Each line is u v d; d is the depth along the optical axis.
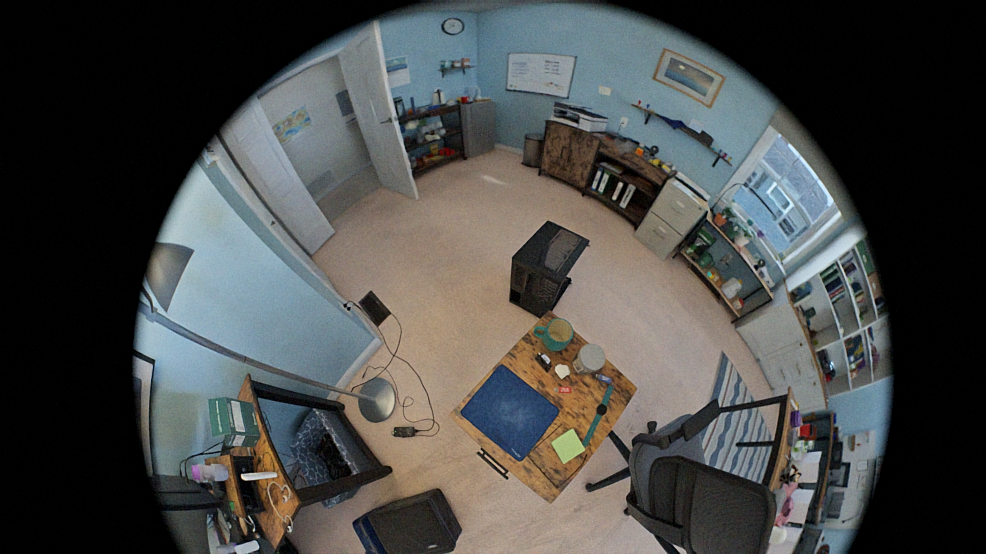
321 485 0.509
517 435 0.601
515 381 0.639
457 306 1.335
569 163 1.475
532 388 0.636
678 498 0.478
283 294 0.481
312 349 0.777
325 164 1.361
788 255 0.652
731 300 1.412
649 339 1.358
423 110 0.996
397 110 0.842
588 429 0.617
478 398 0.622
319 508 0.928
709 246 1.323
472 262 1.431
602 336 1.337
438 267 1.410
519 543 1.002
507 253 1.466
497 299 1.361
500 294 1.371
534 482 0.573
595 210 1.699
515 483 1.096
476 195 1.664
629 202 1.651
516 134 1.719
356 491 0.989
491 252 1.462
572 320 1.352
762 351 1.266
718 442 1.186
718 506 0.287
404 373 1.212
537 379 0.647
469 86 0.984
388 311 1.304
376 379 1.163
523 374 0.649
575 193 1.763
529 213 1.610
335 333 0.865
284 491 0.344
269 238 0.343
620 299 1.423
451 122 1.405
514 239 1.509
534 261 0.954
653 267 1.550
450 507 1.024
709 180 0.874
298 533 0.821
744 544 0.163
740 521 0.203
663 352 1.341
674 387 1.281
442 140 1.711
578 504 1.076
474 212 1.586
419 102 0.975
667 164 0.982
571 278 1.438
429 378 1.214
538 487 0.569
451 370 1.232
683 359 1.341
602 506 1.074
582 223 1.619
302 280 0.531
